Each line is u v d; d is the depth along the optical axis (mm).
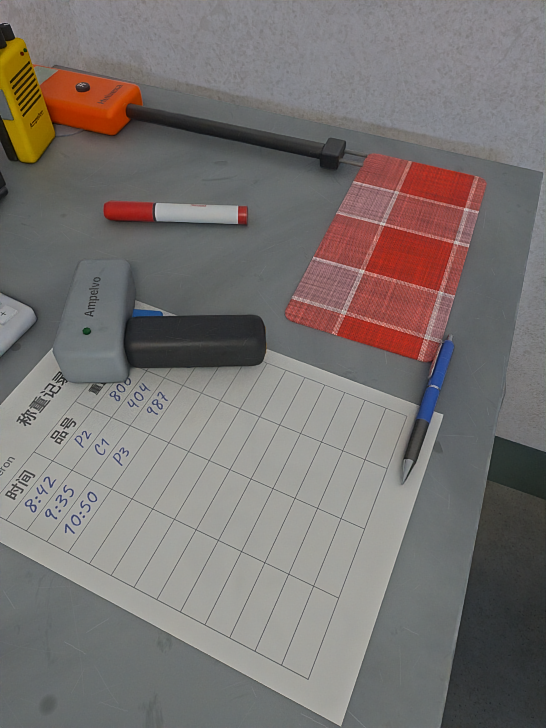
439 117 643
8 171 577
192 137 617
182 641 311
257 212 539
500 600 1026
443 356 421
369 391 413
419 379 420
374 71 632
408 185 564
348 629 314
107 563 336
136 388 413
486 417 400
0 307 444
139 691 296
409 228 524
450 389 415
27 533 346
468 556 340
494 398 410
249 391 412
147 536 346
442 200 550
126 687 297
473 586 1041
